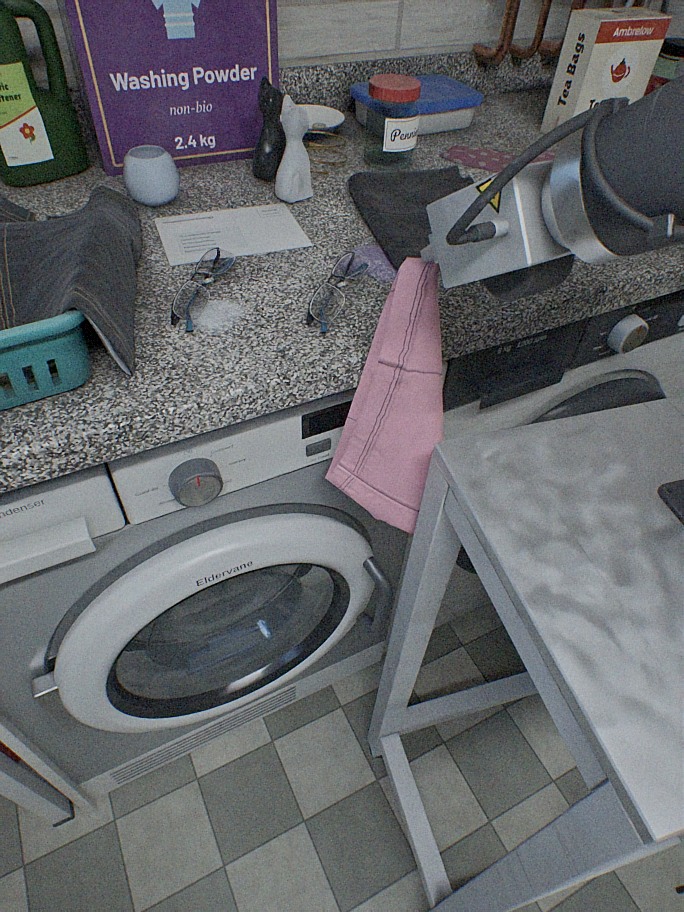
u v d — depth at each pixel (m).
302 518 0.717
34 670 0.708
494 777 1.130
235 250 0.661
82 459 0.474
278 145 0.767
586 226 0.326
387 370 0.543
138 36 0.690
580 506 0.497
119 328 0.480
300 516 0.720
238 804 1.080
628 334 0.779
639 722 0.377
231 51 0.740
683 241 0.314
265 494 0.682
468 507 0.495
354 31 0.924
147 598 0.641
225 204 0.739
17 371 0.449
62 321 0.433
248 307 0.586
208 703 0.908
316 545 0.726
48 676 0.712
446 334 0.574
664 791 0.350
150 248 0.656
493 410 0.807
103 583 0.672
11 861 1.007
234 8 0.711
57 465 0.466
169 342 0.542
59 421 0.466
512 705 1.225
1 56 0.649
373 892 1.000
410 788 0.987
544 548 0.466
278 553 0.694
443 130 0.943
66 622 0.689
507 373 0.746
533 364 0.761
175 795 1.085
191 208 0.727
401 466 0.613
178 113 0.763
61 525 0.557
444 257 0.406
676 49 0.931
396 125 0.785
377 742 1.062
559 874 0.457
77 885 0.989
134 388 0.497
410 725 1.056
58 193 0.739
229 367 0.521
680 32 1.101
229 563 0.664
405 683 0.877
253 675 0.943
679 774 0.357
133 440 0.485
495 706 1.222
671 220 0.288
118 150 0.763
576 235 0.335
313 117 0.933
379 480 0.631
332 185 0.791
